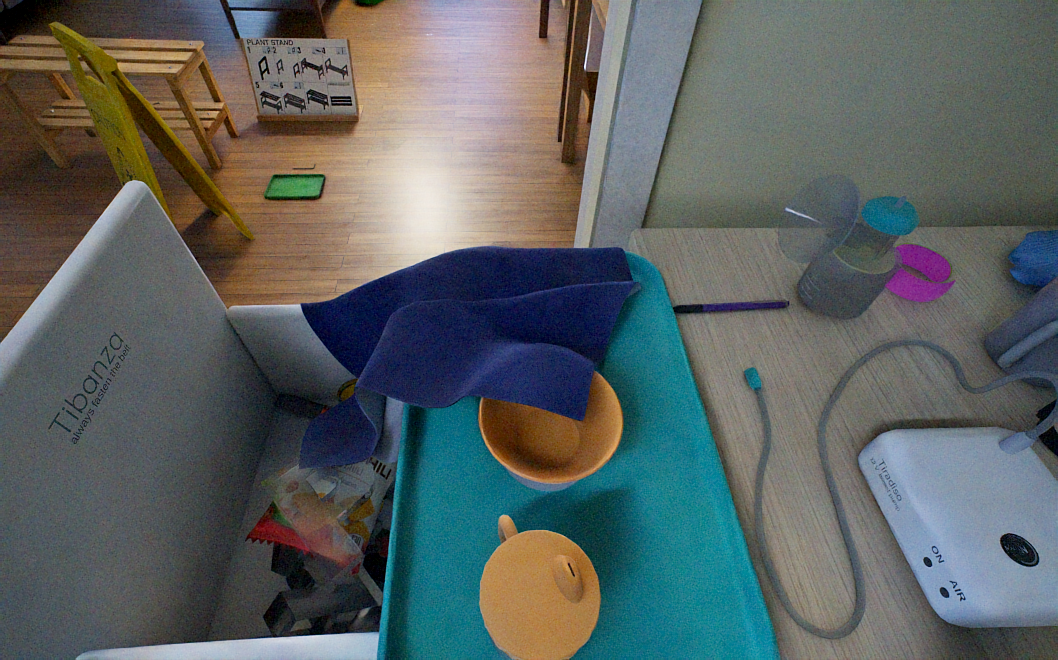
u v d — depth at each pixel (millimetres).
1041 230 674
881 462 413
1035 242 612
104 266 377
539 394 407
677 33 493
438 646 347
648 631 356
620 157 598
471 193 1905
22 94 2259
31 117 1787
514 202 1878
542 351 440
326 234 1734
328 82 2147
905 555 394
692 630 358
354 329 545
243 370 582
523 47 2762
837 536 410
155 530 427
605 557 387
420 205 1850
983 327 561
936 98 575
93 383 365
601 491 420
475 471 428
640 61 512
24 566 312
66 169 1922
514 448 419
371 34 2812
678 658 347
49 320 331
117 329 388
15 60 1681
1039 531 361
